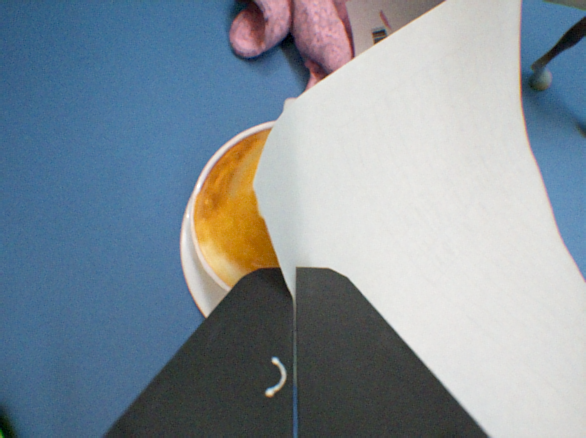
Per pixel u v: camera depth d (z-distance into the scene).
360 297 0.086
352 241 0.134
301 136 0.117
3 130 0.286
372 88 0.137
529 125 0.223
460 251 0.152
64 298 0.236
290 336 0.074
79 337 0.226
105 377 0.217
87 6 0.313
